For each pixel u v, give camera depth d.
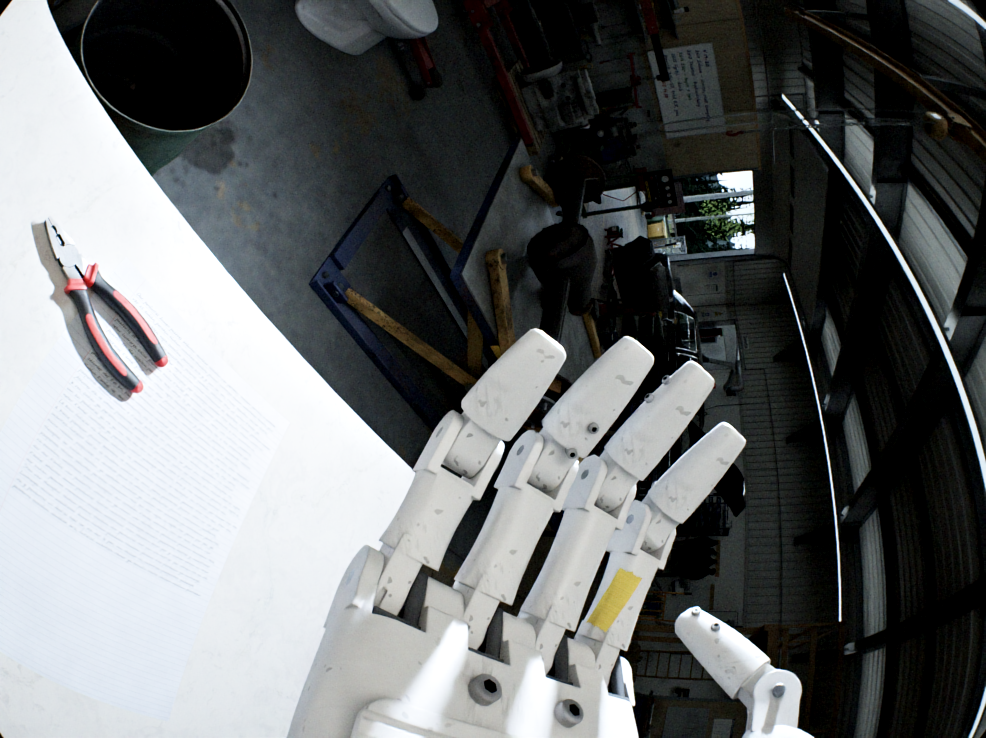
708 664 0.090
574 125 3.639
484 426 0.097
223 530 0.450
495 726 0.064
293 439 0.565
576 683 0.086
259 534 0.497
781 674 0.076
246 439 0.496
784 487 9.338
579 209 1.885
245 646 0.444
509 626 0.092
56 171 0.269
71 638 0.251
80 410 0.310
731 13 3.550
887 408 6.058
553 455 0.107
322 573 0.583
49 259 0.277
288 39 1.403
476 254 1.368
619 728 0.078
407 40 1.988
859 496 6.150
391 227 2.062
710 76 4.258
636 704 4.590
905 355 5.274
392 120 2.069
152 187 0.377
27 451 0.254
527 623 0.097
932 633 3.273
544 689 0.078
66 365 0.299
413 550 0.087
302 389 0.586
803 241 8.888
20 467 0.245
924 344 4.555
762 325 12.427
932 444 4.344
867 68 4.285
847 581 7.288
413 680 0.063
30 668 0.191
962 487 3.411
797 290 10.158
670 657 7.621
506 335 1.451
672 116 4.835
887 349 5.971
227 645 0.421
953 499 3.600
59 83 0.242
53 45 0.213
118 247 0.348
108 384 0.340
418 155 2.285
